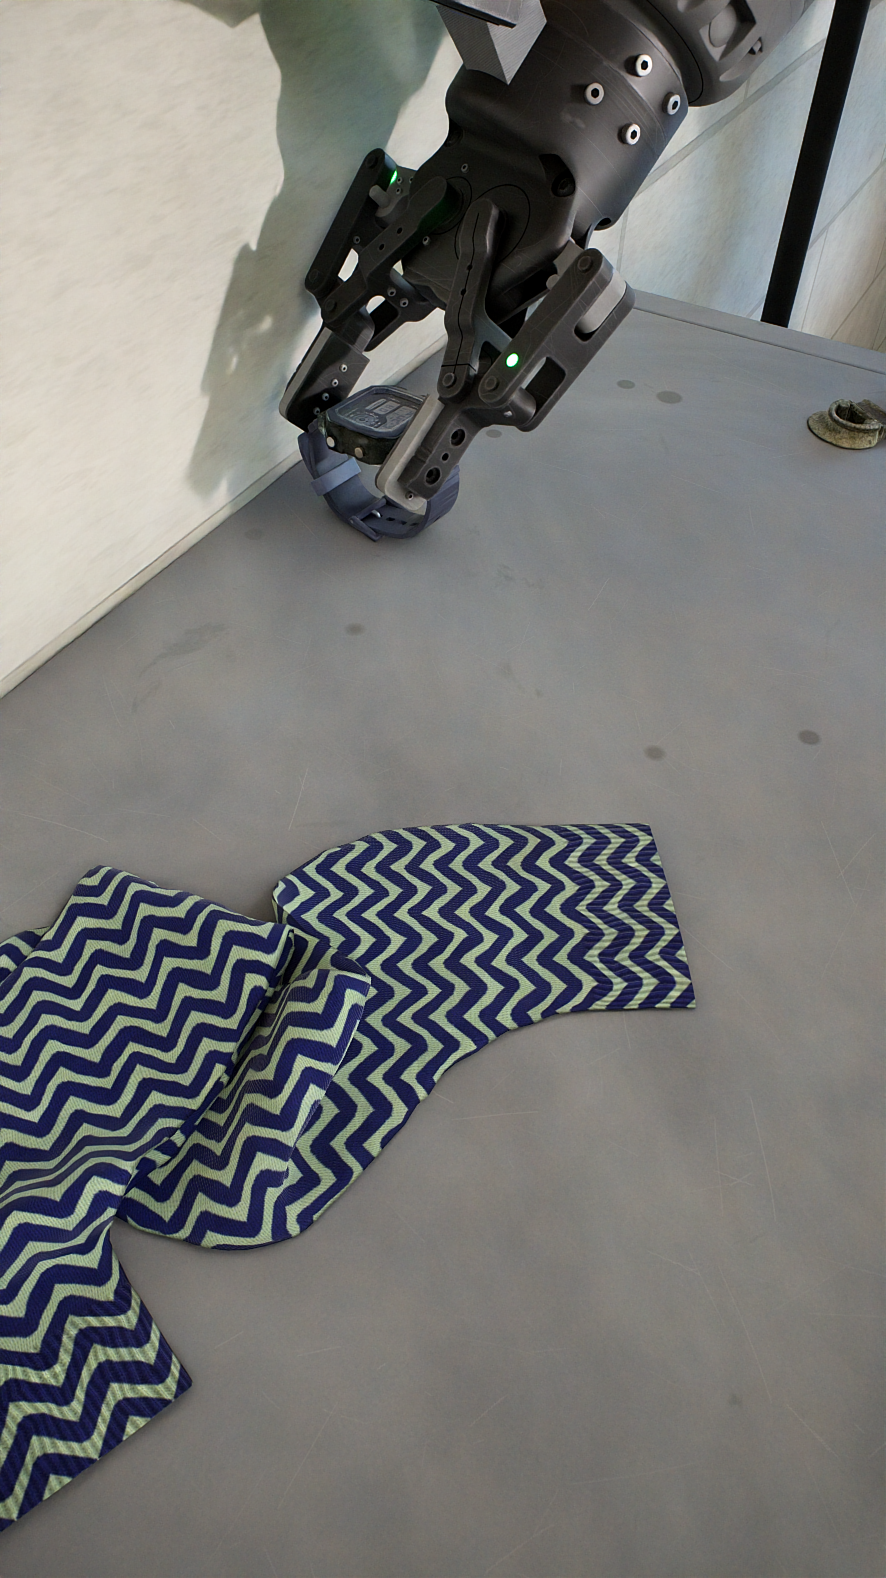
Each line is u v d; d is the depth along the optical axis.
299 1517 0.234
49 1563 0.227
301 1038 0.280
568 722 0.400
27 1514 0.233
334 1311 0.262
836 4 0.873
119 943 0.318
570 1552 0.232
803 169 0.951
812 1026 0.318
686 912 0.344
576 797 0.375
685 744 0.394
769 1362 0.258
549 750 0.390
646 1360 0.257
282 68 0.407
